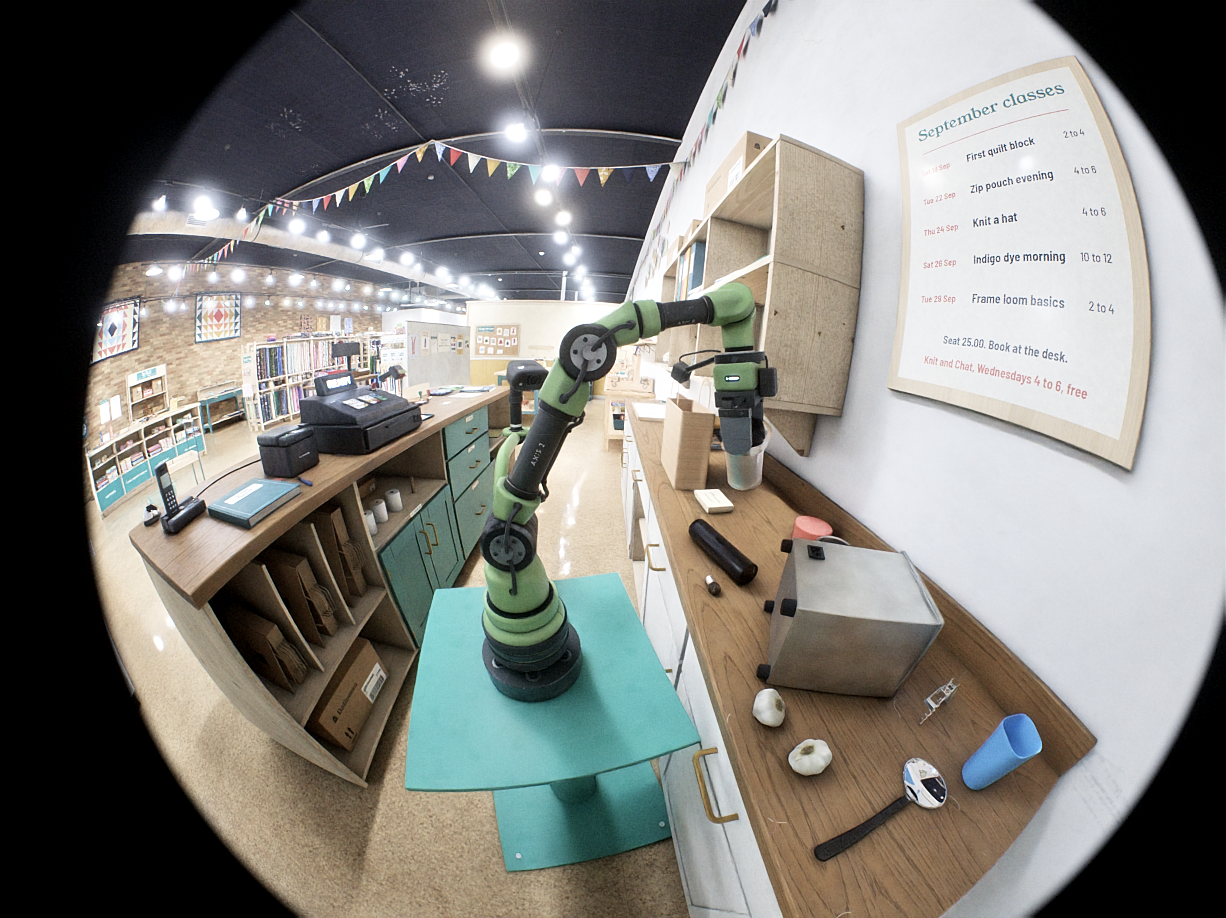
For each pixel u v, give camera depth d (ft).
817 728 0.973
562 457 12.386
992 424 1.196
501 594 1.247
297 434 1.913
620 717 1.350
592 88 6.342
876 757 0.788
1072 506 0.708
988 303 1.088
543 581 1.377
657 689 1.544
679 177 9.784
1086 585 0.562
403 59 2.680
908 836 0.426
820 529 2.356
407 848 1.031
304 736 0.936
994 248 0.952
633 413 6.744
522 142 9.196
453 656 1.477
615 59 5.011
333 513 2.249
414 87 4.082
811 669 1.122
